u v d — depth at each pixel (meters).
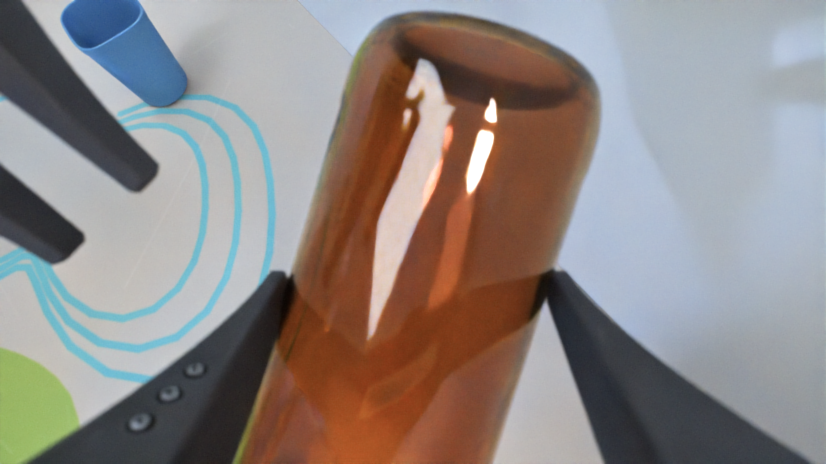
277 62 0.546
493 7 0.267
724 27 0.168
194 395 0.081
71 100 0.090
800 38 0.151
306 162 0.499
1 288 0.490
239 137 0.518
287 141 0.510
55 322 0.471
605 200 0.301
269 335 0.112
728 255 0.241
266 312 0.110
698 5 0.170
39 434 0.437
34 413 0.444
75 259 0.492
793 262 0.210
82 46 0.465
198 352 0.092
